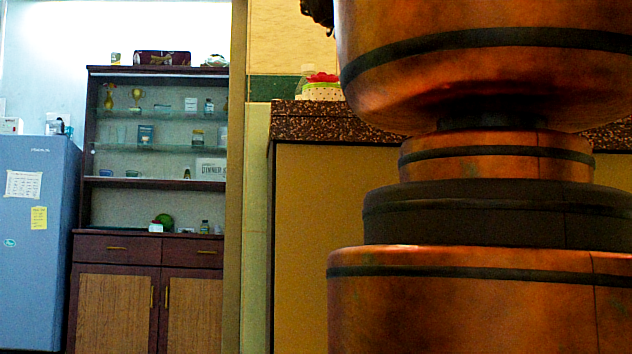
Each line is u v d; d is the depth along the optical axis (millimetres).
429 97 1074
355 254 1061
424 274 979
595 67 1006
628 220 1023
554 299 929
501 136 1056
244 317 2037
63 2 5871
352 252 1069
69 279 5243
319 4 1454
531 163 1046
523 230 989
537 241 985
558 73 1005
